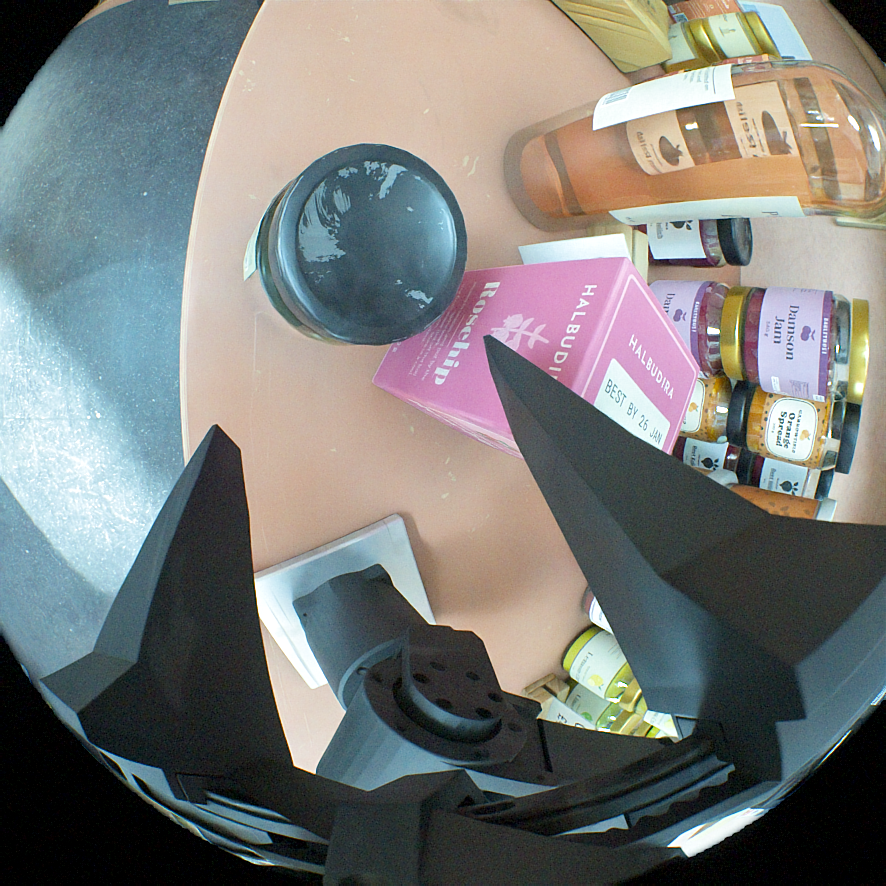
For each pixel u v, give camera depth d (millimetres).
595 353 111
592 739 112
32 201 511
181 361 149
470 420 136
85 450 741
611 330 114
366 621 161
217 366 158
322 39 152
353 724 96
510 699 130
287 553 186
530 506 279
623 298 116
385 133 184
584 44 255
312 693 199
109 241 719
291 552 187
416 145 194
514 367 72
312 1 140
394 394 198
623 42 246
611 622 64
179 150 779
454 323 169
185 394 151
